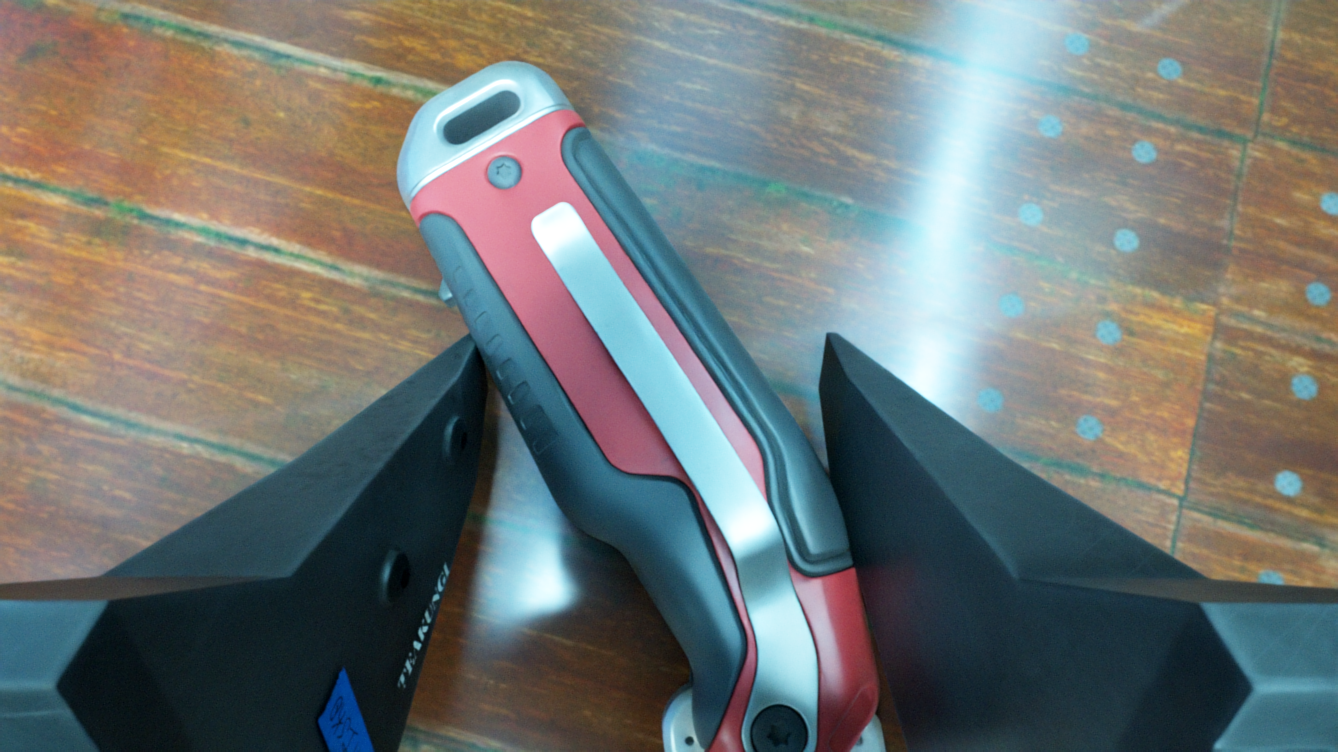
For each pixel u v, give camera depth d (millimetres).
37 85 141
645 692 129
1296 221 143
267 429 134
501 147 122
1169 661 56
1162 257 141
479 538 132
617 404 114
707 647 111
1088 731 65
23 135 140
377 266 138
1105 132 144
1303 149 145
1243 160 144
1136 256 141
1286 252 142
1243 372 139
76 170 139
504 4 145
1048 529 80
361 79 143
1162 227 142
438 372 112
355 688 89
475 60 144
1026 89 145
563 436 114
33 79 141
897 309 139
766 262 140
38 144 140
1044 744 72
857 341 138
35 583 66
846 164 143
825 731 109
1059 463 136
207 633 63
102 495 132
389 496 93
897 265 140
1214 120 145
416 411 102
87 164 139
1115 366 138
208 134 141
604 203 120
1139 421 137
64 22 143
